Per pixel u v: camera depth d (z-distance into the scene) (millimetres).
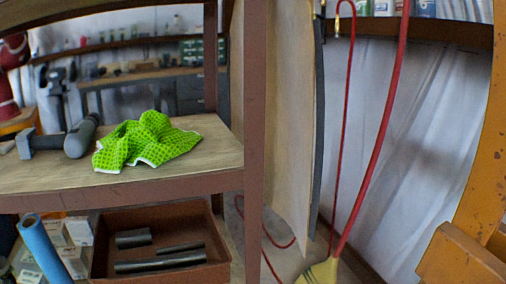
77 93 2379
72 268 535
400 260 943
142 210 781
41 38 1979
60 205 354
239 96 790
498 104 218
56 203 350
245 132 430
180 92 2034
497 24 191
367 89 1093
